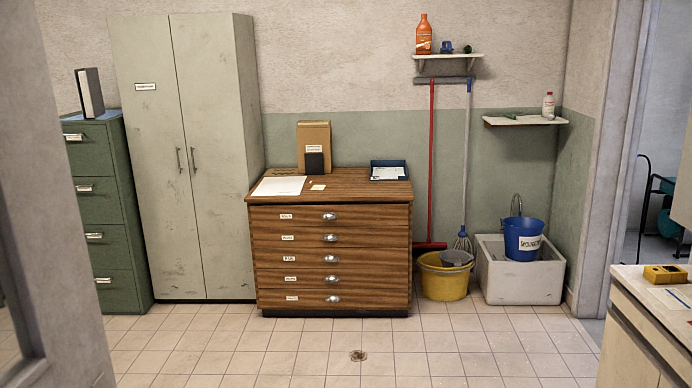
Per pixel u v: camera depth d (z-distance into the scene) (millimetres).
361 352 2814
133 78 2903
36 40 826
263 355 2814
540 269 3146
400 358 2748
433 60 3264
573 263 3145
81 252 944
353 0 3173
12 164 768
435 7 3160
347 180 3180
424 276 3323
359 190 2963
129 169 3097
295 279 3041
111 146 2913
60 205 883
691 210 1697
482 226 3614
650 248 4021
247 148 3050
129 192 3093
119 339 3013
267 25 3250
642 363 1724
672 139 4126
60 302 880
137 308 3258
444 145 3439
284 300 3095
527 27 3168
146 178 3097
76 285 927
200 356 2826
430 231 3563
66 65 3404
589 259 2947
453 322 3076
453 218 3606
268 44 3288
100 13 3283
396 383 2551
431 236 3660
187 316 3243
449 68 3274
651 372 1668
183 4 3237
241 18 2951
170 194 3122
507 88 3295
